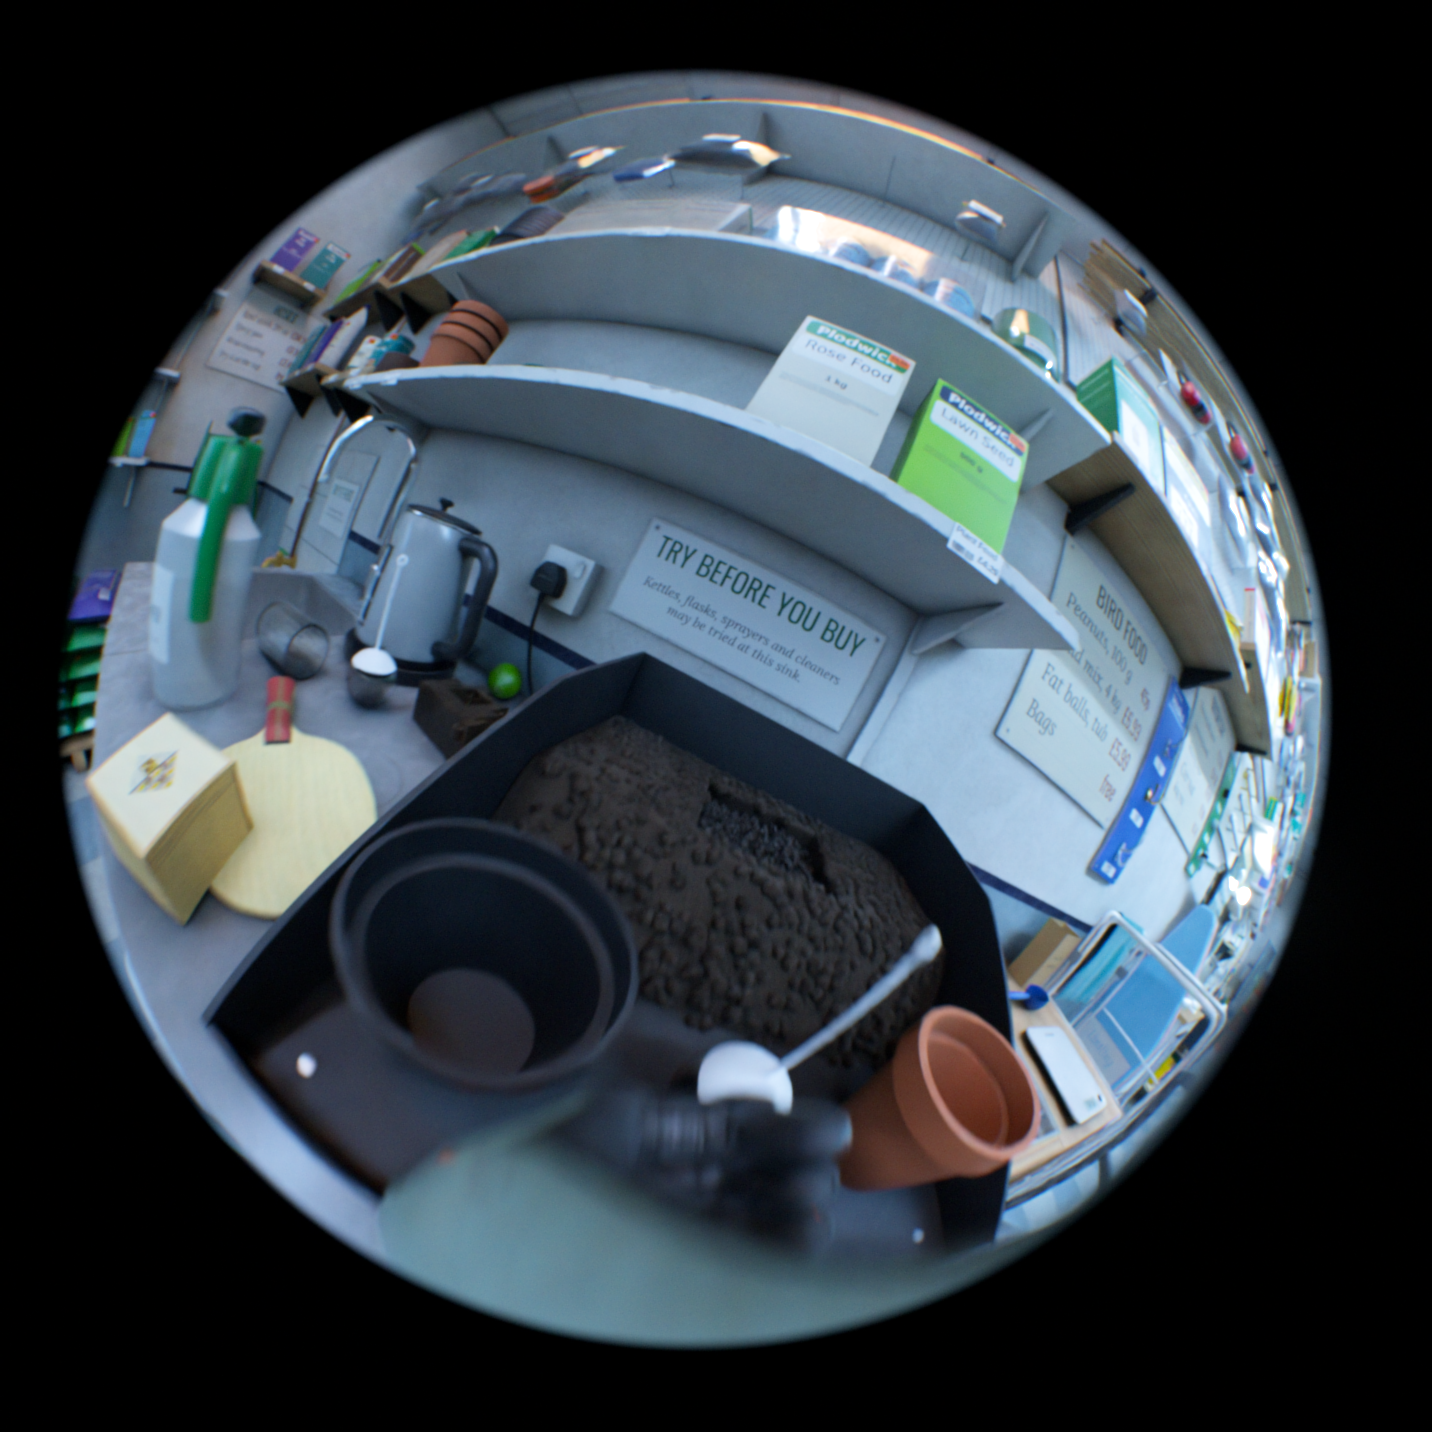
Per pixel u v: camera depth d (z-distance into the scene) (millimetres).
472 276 293
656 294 349
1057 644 257
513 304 401
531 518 528
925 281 309
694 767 381
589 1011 107
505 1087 54
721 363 442
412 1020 98
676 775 338
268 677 213
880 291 211
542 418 378
